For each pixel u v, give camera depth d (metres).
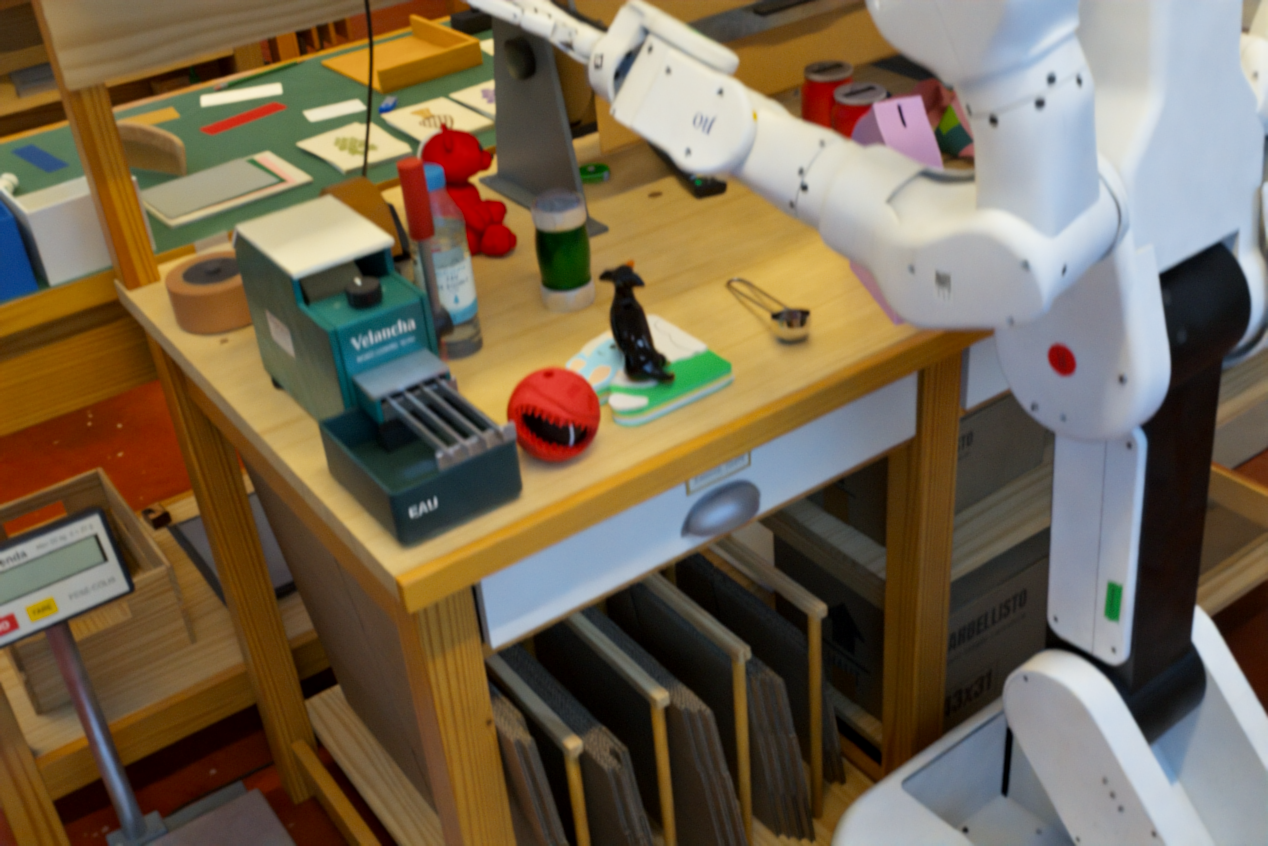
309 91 2.350
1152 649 1.382
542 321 1.621
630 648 1.735
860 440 1.566
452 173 1.711
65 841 2.184
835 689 2.169
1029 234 0.990
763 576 1.825
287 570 2.456
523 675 1.710
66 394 1.899
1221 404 2.192
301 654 2.305
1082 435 1.222
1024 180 0.982
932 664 1.837
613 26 1.272
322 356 1.364
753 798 1.939
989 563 2.030
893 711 1.898
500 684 1.705
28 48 3.574
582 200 1.592
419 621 1.303
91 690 1.971
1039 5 0.914
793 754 1.815
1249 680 2.309
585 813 1.665
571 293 1.621
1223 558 2.338
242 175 2.044
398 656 1.676
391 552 1.280
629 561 1.433
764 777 1.862
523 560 1.348
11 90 3.452
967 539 1.966
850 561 1.959
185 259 1.839
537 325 1.614
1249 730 1.436
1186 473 1.299
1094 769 1.399
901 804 1.664
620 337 1.454
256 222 1.449
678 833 1.915
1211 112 1.142
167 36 1.659
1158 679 1.408
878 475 1.913
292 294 1.369
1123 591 1.331
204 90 2.398
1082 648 1.418
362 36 5.605
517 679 1.689
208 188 2.013
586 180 1.936
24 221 1.782
